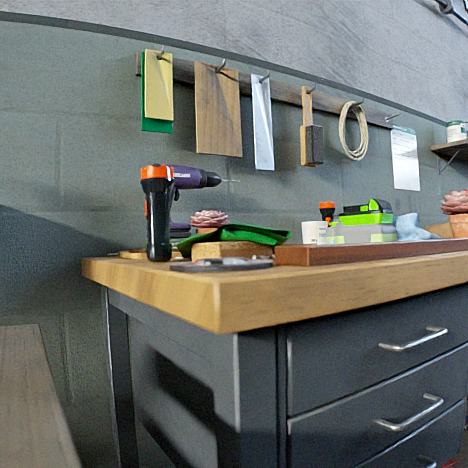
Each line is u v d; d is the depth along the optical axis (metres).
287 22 1.293
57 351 0.878
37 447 0.203
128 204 0.985
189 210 1.075
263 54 1.229
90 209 0.934
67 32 0.901
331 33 1.413
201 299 0.317
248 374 0.355
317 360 0.404
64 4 0.895
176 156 1.058
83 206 0.925
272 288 0.322
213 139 1.060
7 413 0.246
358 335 0.439
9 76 0.829
